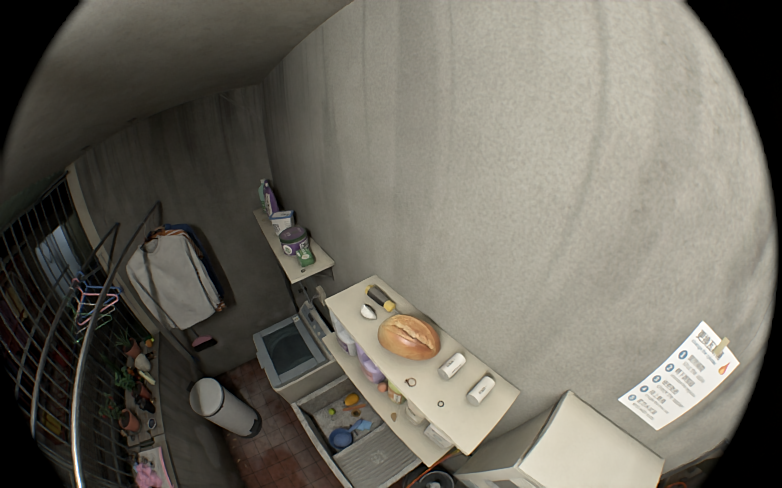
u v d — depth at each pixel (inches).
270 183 63.34
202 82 26.43
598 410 9.01
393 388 27.10
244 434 57.06
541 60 6.55
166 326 38.62
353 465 35.51
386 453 37.88
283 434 61.93
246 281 72.19
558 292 10.95
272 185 64.06
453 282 18.41
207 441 43.26
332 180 29.43
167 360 49.76
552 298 11.40
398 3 10.02
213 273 52.48
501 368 16.84
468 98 10.94
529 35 6.13
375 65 15.04
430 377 17.63
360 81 17.29
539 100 7.86
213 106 41.21
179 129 37.92
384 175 20.35
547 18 4.79
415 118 14.76
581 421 8.91
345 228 31.69
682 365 3.54
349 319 23.17
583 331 9.90
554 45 5.54
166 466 19.48
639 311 6.56
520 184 10.88
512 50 7.34
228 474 39.09
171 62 12.62
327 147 27.13
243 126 49.69
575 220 8.93
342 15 14.36
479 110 10.81
